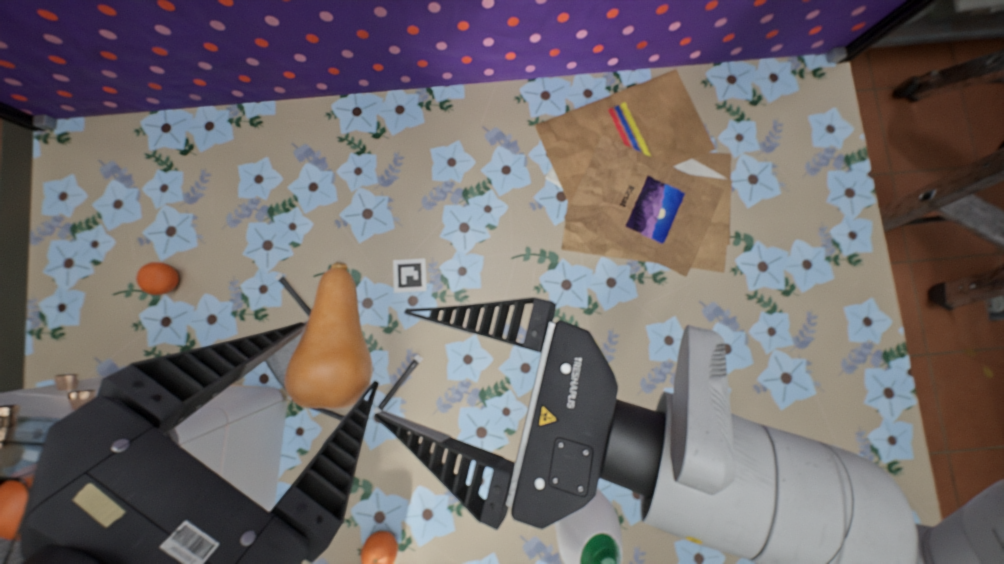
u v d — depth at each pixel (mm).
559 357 236
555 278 612
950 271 1337
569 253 616
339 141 635
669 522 193
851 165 633
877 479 176
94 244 615
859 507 169
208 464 428
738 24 560
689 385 177
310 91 625
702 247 615
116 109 625
